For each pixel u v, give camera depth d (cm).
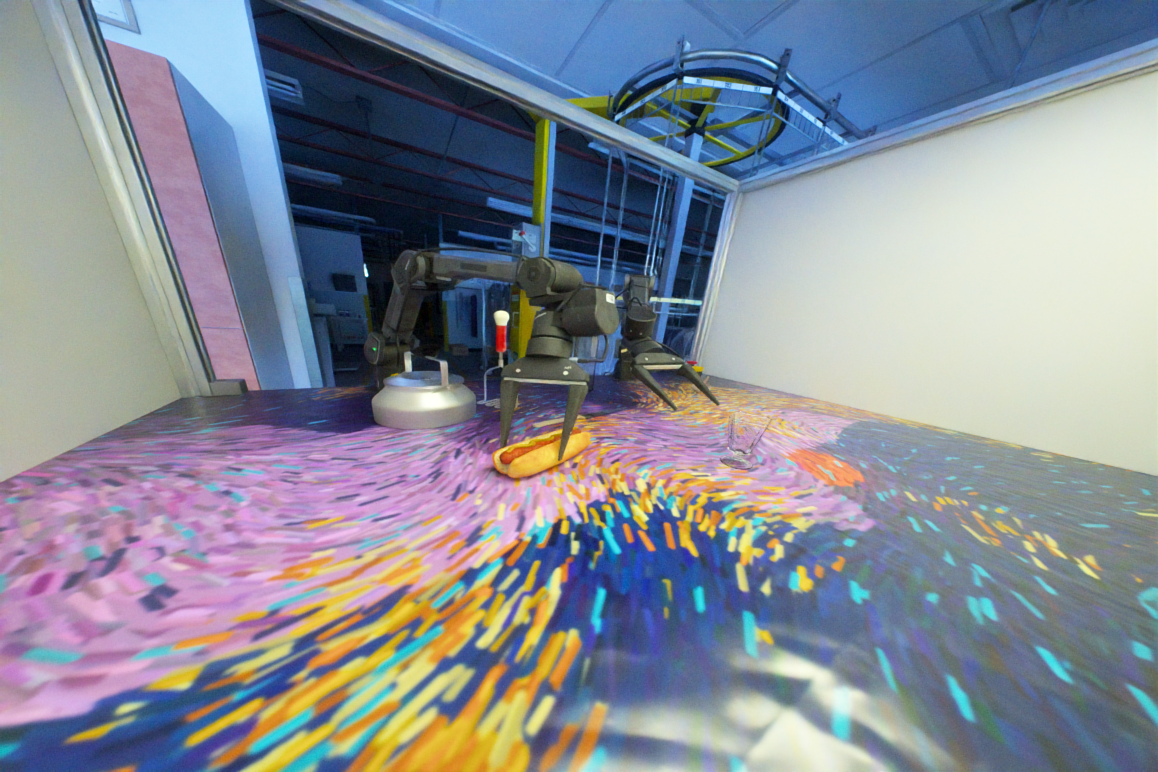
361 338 529.5
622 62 167.4
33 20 40.5
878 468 50.4
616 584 24.9
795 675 19.3
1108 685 20.0
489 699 17.0
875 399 87.1
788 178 98.6
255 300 136.9
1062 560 31.5
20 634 18.5
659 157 91.4
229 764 14.0
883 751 16.0
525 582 24.5
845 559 29.5
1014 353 66.9
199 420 50.4
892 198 80.3
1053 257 61.9
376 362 67.6
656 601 23.7
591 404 75.5
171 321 56.6
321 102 271.2
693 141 157.1
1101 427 59.4
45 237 38.9
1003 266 67.0
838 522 35.2
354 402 64.6
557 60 169.2
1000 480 49.2
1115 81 54.9
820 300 95.9
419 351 54.0
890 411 84.7
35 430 35.5
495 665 18.7
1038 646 22.3
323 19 53.9
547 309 42.8
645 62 166.3
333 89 253.2
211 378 62.9
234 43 126.3
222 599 21.5
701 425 65.6
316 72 235.4
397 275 55.2
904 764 15.6
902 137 75.0
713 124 161.0
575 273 43.2
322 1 52.3
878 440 64.1
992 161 66.9
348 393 70.5
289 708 16.1
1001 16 131.2
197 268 112.3
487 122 243.0
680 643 20.7
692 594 24.5
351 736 15.2
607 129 82.2
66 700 15.8
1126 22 129.8
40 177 39.2
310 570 24.2
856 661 20.4
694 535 31.4
